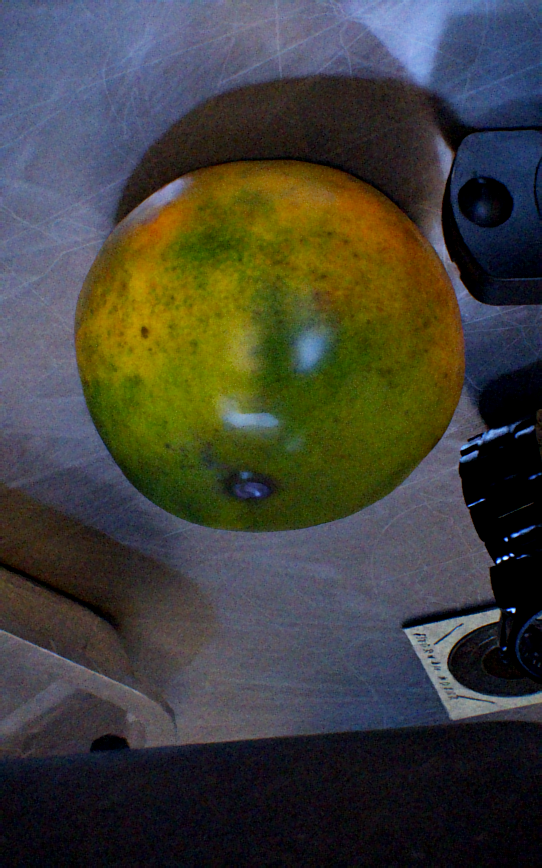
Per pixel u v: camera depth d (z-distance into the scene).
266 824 0.073
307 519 0.333
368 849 0.070
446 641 0.467
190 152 0.339
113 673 0.422
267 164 0.322
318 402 0.304
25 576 0.442
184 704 0.493
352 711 0.497
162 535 0.433
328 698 0.492
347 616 0.461
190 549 0.438
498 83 0.328
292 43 0.320
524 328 0.379
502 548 0.371
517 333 0.380
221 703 0.493
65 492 0.419
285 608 0.458
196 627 0.464
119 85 0.327
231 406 0.305
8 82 0.326
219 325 0.303
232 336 0.302
